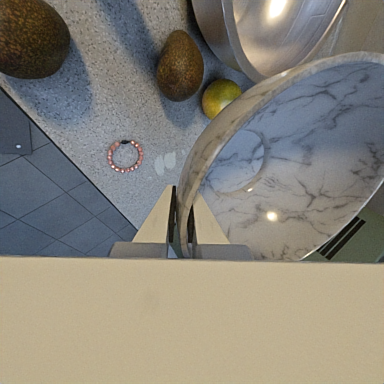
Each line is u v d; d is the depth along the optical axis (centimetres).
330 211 12.3
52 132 23.8
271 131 12.0
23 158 92.6
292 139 12.2
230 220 14.3
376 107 8.1
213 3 17.6
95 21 20.2
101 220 145.3
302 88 8.3
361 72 6.4
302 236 13.1
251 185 15.0
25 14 13.0
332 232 12.0
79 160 27.8
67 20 19.0
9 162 90.2
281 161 13.6
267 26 30.1
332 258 36.6
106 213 144.1
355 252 36.5
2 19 12.2
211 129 6.3
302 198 13.6
